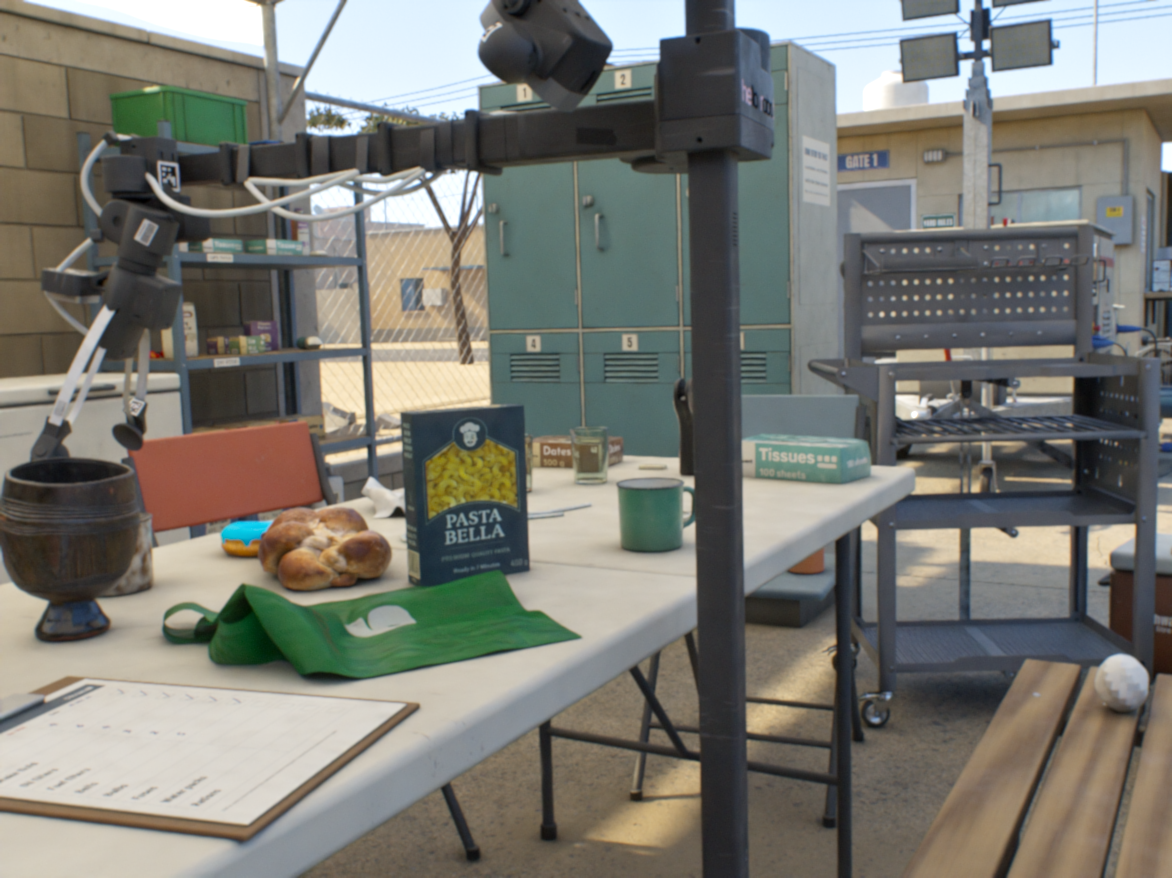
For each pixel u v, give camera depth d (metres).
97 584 1.086
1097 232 6.825
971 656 2.843
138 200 1.259
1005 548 4.811
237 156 1.256
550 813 2.296
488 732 0.887
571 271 3.948
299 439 2.366
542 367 4.052
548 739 2.280
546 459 2.192
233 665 1.006
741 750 1.082
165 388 3.889
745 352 3.689
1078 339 3.125
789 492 1.826
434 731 0.837
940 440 2.761
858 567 3.229
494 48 0.939
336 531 1.332
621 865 2.186
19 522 1.052
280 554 1.298
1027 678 1.807
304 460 2.365
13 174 4.206
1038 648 2.993
